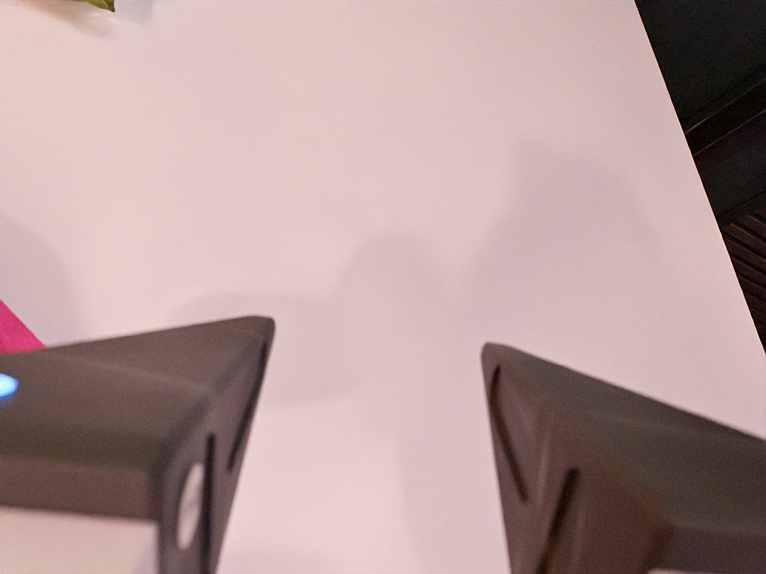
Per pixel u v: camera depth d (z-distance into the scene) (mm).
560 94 418
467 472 224
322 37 290
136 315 178
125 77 213
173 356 67
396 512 200
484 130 338
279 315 207
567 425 62
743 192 1666
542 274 309
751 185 1641
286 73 263
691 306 392
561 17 483
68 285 171
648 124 491
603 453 54
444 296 259
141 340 72
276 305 208
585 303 321
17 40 195
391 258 251
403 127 296
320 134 259
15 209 171
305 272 222
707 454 56
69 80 200
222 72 241
